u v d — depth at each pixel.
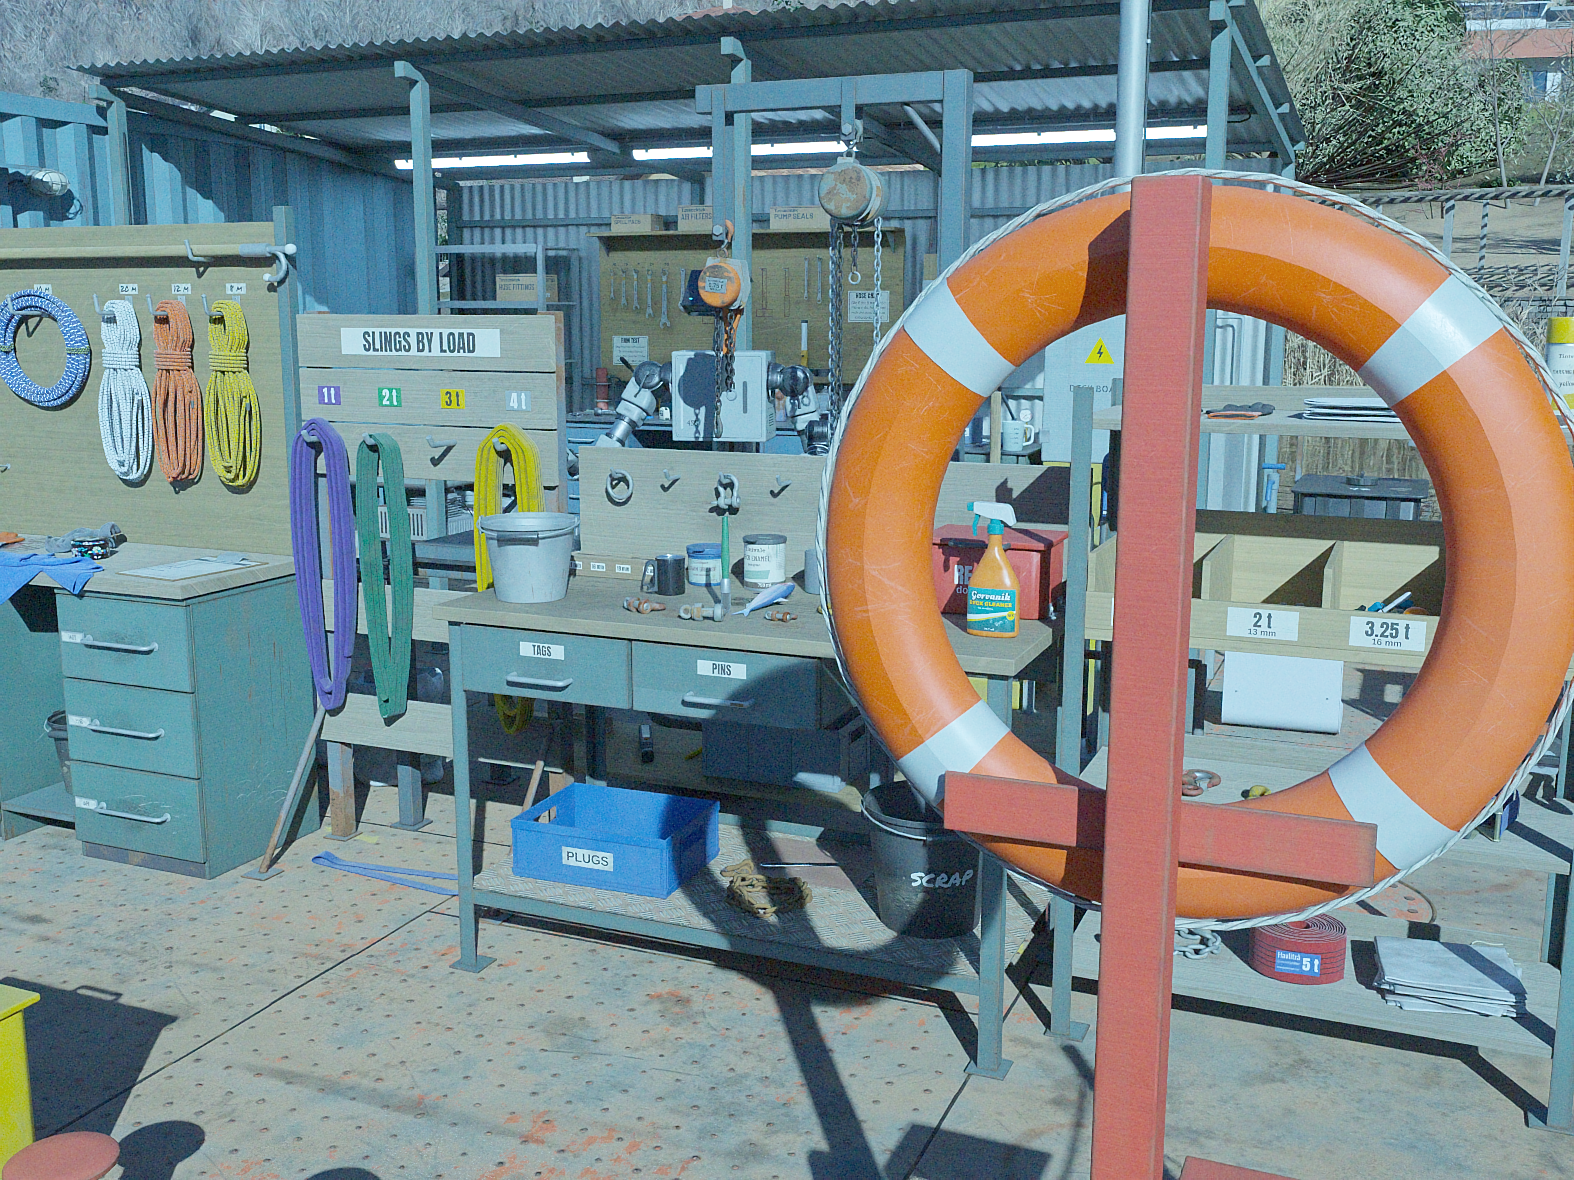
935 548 3.249
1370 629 2.810
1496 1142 2.782
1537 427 1.266
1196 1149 2.756
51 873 4.084
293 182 8.176
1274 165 7.504
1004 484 3.446
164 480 4.449
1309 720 5.392
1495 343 1.271
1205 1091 2.961
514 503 4.286
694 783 4.042
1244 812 1.381
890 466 1.485
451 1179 2.656
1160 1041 1.388
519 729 3.931
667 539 3.812
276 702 4.225
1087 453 2.959
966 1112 2.881
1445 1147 2.765
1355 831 1.345
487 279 9.379
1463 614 1.312
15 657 4.318
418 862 4.172
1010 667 2.840
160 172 7.353
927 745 1.514
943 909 3.163
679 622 3.167
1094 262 1.375
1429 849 1.364
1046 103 6.770
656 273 8.822
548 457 3.846
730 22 5.616
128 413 4.351
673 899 3.395
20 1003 2.320
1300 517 3.205
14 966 3.509
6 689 4.298
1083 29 5.559
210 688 3.989
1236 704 5.464
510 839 4.354
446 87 6.434
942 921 3.171
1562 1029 2.787
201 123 7.403
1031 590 3.181
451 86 6.465
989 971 2.991
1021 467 3.424
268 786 4.220
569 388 9.290
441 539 4.555
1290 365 32.383
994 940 2.976
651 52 6.142
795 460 3.639
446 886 4.000
